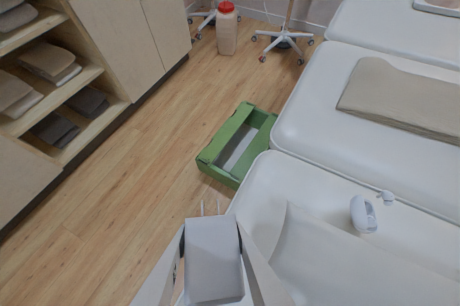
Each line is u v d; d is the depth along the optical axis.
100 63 0.961
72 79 0.936
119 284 0.833
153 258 0.880
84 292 0.821
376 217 0.348
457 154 0.408
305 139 0.435
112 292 0.820
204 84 1.435
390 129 0.441
